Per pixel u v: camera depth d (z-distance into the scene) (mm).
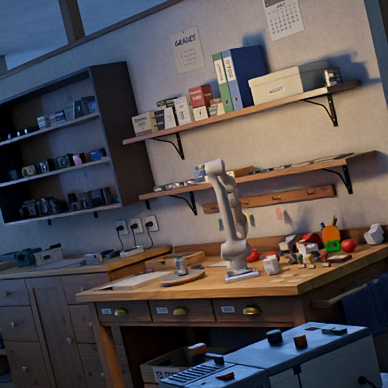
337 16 3717
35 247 5907
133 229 5048
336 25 3730
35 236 5878
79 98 4886
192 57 4413
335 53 3764
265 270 3569
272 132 4123
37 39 7957
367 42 3634
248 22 4092
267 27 4014
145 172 4803
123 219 5118
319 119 3902
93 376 4864
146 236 4991
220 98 4124
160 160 4764
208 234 4600
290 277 3422
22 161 5777
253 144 4229
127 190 4710
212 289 3590
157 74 4637
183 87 4510
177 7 4421
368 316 3404
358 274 3554
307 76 3678
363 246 3755
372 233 3692
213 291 3588
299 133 4003
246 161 4287
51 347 5150
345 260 3491
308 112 3939
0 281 5424
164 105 4395
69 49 5166
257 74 4007
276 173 3870
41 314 5157
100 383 4826
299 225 4118
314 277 3306
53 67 5323
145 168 4806
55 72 5318
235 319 3585
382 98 3636
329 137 3881
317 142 3937
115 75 4743
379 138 3687
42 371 5270
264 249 4289
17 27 7114
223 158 4401
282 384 1259
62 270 4867
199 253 4475
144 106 4769
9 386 5833
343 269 3420
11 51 8306
